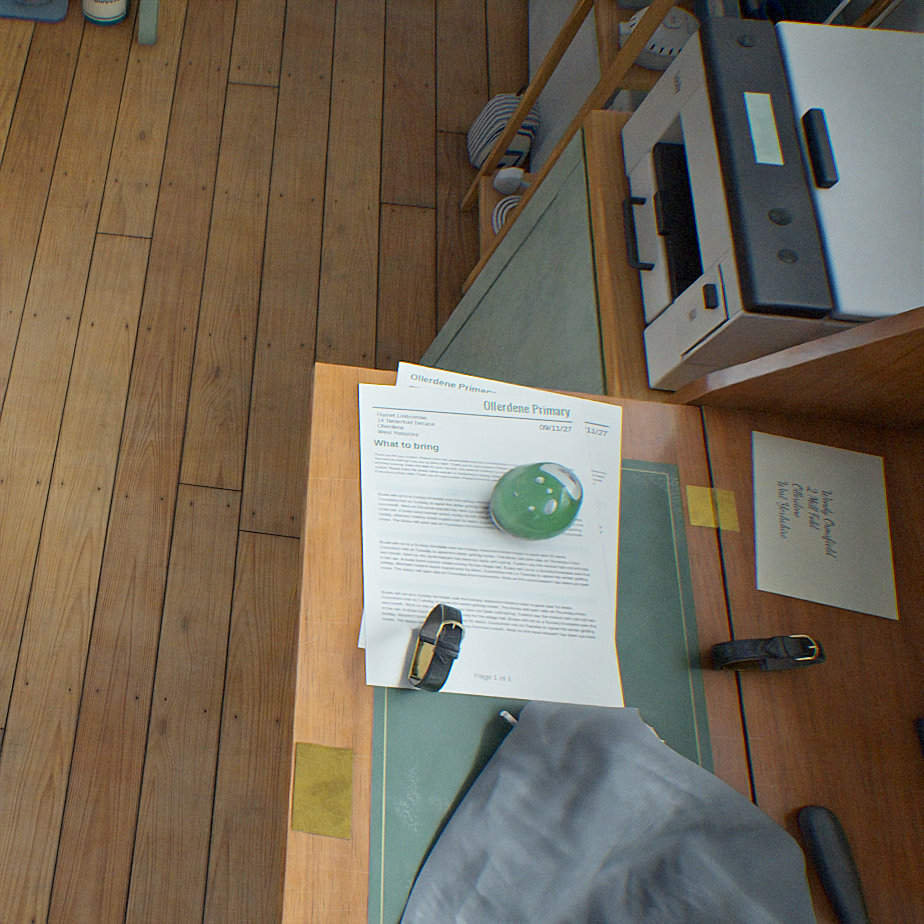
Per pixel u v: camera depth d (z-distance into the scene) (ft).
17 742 4.421
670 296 2.769
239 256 5.567
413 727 2.029
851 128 2.568
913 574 2.150
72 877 4.173
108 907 4.120
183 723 4.443
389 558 2.188
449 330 4.557
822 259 2.398
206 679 4.528
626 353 2.867
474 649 2.095
